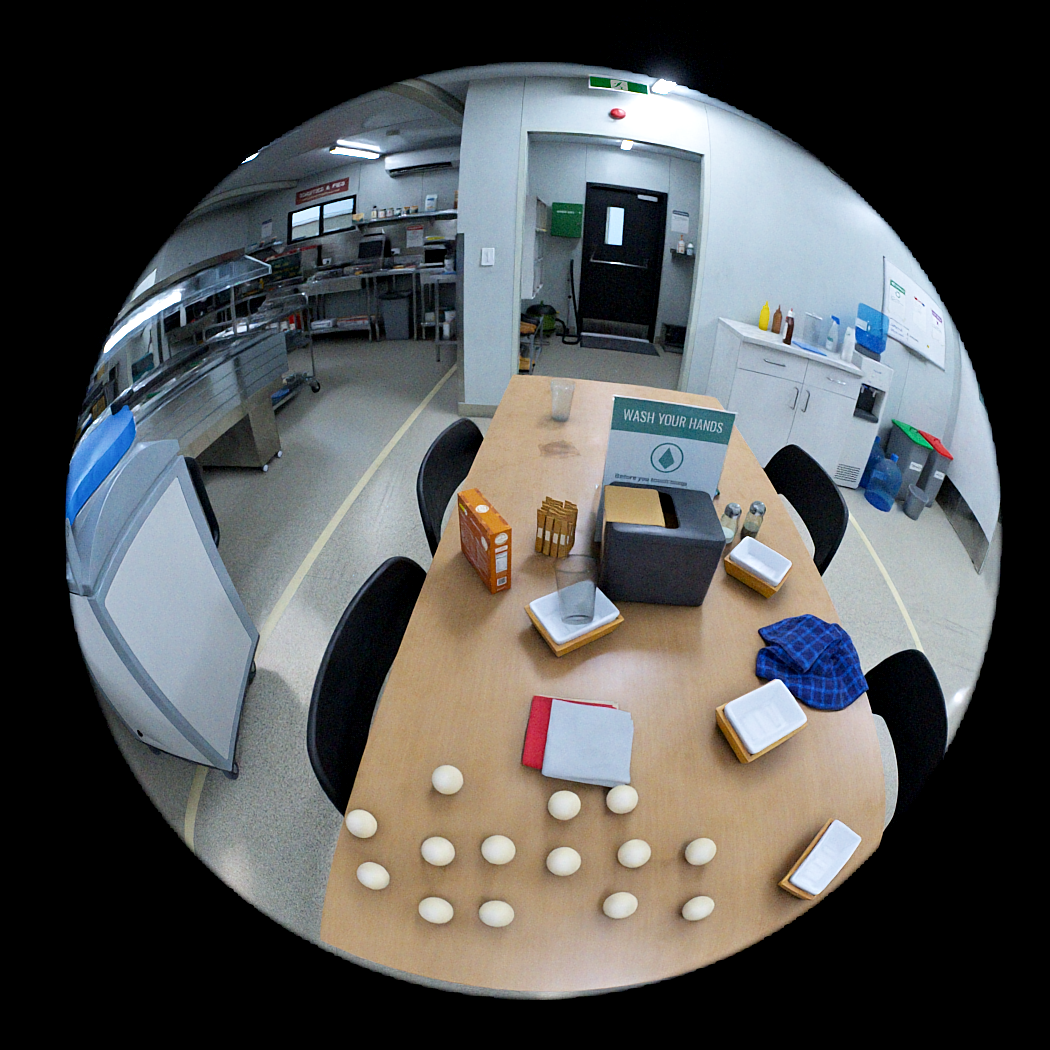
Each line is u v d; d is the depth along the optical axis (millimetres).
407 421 3023
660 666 650
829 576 1905
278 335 2180
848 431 2376
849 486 2618
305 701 1307
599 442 1227
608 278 4908
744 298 2348
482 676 629
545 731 552
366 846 404
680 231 4316
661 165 3764
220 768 917
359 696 630
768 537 919
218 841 775
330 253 4767
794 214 1870
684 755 528
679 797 478
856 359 2136
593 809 470
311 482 2377
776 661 643
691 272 4636
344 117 1743
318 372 4048
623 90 1371
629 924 334
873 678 676
